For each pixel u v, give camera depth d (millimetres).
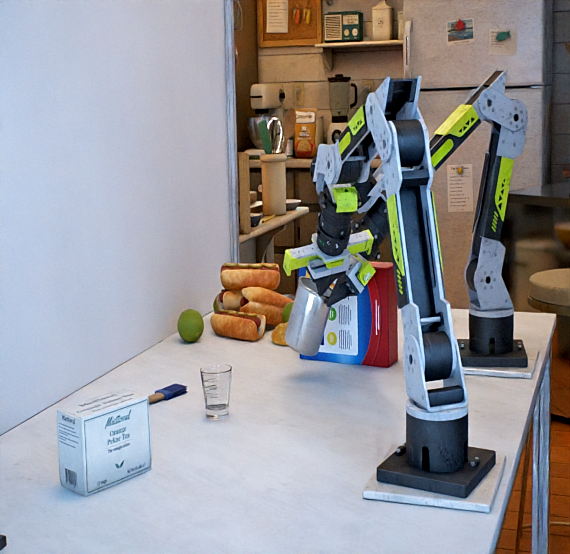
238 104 6044
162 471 1525
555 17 5700
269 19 6280
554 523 3451
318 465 1528
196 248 2479
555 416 4628
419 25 5232
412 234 1503
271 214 3454
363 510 1364
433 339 1435
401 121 1488
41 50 1804
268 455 1576
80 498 1435
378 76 6095
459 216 5280
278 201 3450
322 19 6174
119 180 2093
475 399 1812
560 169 5791
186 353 2186
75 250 1930
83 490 1439
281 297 2369
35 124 1791
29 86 1770
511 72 5099
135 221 2166
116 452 1475
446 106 5234
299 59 6256
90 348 1993
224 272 2349
